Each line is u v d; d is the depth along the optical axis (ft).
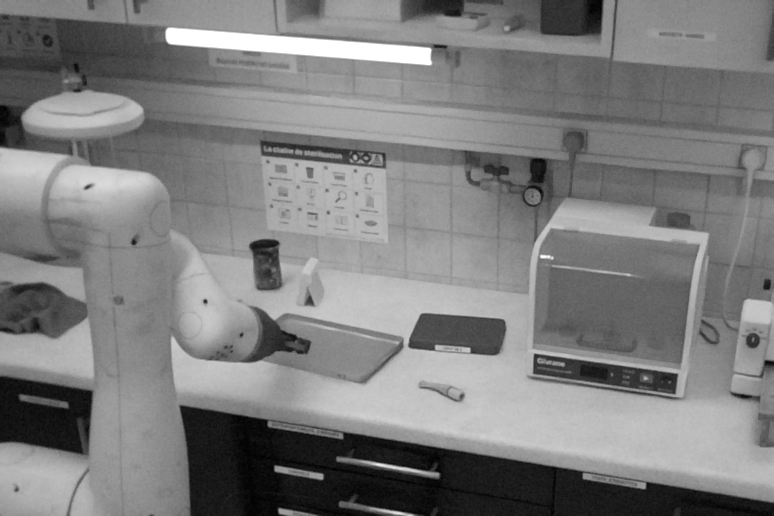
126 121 6.259
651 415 6.392
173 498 4.591
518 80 7.173
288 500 6.900
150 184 4.155
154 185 4.169
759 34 5.616
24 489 4.637
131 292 4.216
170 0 6.401
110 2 6.511
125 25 7.747
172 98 7.741
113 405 4.382
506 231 7.713
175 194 8.307
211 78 7.764
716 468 5.902
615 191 7.357
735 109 6.887
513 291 7.925
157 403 4.435
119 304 4.223
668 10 5.680
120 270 4.173
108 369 4.343
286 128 7.610
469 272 7.948
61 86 7.938
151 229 4.180
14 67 8.024
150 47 7.775
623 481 6.147
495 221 7.699
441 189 7.694
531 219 7.618
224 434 6.781
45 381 6.841
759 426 6.303
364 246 8.080
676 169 7.005
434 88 7.354
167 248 4.293
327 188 7.925
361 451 6.553
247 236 8.313
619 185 7.329
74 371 6.757
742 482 5.833
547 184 7.349
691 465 5.923
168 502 4.574
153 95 7.770
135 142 8.182
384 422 6.294
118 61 7.899
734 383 6.537
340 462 6.468
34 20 7.915
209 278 5.668
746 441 6.154
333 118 7.480
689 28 5.695
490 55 7.143
